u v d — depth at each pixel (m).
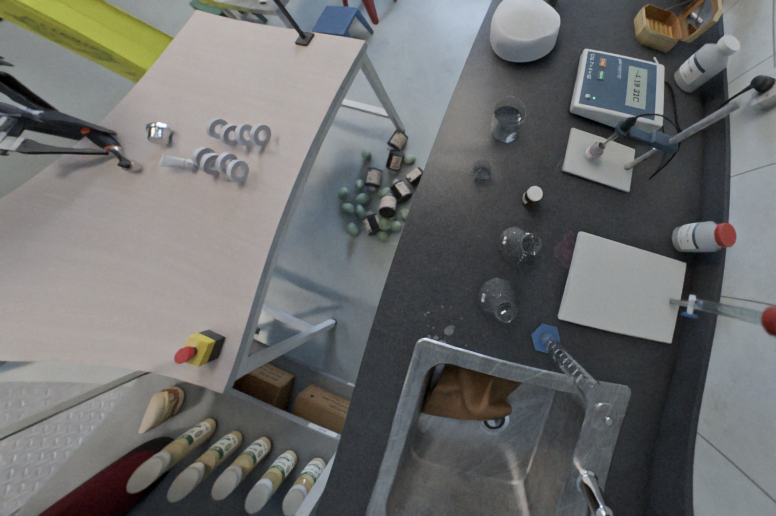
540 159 0.622
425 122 1.595
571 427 0.535
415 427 0.627
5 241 0.674
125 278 0.659
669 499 0.434
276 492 0.753
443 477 0.579
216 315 0.652
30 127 0.796
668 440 0.471
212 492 0.663
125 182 0.718
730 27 0.637
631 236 0.595
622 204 0.609
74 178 0.715
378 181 1.449
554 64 0.680
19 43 1.594
